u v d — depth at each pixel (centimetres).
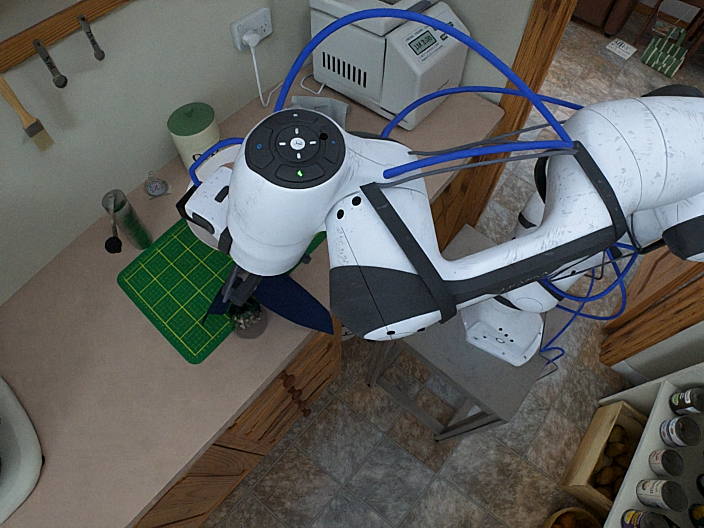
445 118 113.3
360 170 30.9
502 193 213.2
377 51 94.8
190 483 84.1
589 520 126.3
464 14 106.1
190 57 90.1
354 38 96.5
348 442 150.5
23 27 57.3
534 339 91.3
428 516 135.6
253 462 127.5
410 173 34.7
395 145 35.4
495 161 31.2
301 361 97.8
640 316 147.8
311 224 32.5
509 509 135.8
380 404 158.3
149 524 77.7
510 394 89.9
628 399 139.0
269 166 27.7
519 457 146.0
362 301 30.6
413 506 137.7
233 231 37.2
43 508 61.5
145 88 85.2
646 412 135.9
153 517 77.1
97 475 65.1
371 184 32.5
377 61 97.2
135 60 78.8
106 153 86.5
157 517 79.4
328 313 81.8
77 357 76.8
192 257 89.3
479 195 152.1
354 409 157.2
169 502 79.9
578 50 292.6
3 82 56.8
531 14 91.4
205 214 39.8
